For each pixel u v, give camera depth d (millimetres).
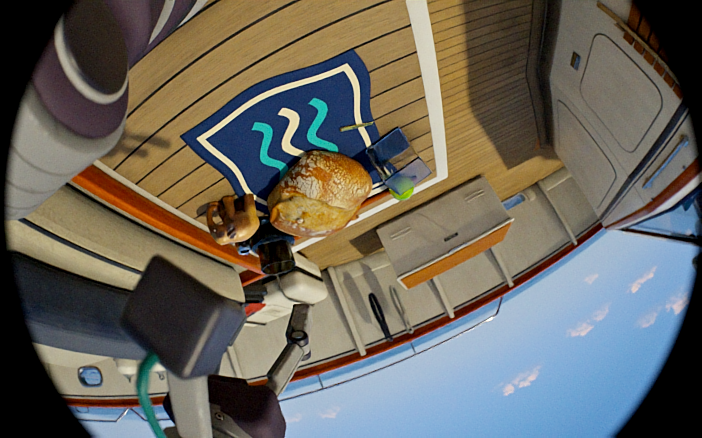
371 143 571
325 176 509
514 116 1810
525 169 2652
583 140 1456
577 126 1423
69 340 306
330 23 339
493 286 2729
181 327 58
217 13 271
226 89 364
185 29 268
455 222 2251
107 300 376
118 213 451
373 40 382
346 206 542
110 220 407
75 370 1636
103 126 66
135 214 426
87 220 352
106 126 67
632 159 995
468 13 1033
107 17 60
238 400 110
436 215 2314
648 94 718
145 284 61
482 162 2191
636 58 692
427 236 2274
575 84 1195
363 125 517
